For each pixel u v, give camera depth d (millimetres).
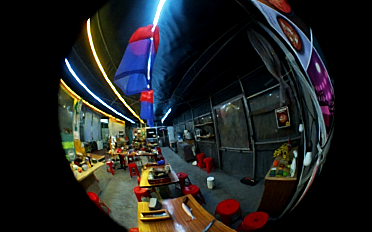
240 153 1828
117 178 1261
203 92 3323
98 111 2302
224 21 675
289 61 336
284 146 564
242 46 1110
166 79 2168
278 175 391
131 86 429
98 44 415
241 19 603
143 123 7612
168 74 1949
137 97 2950
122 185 1052
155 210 329
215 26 776
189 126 4523
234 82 1969
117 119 4839
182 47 1209
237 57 1425
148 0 253
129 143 6343
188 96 3923
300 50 123
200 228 162
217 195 1134
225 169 2204
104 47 584
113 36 509
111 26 311
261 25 424
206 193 1268
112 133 3771
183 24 714
